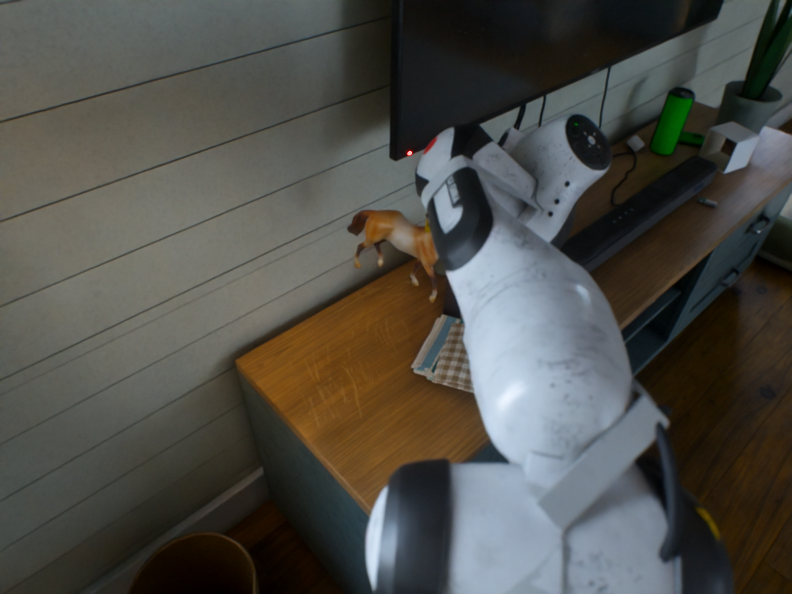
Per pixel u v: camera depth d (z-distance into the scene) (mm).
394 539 326
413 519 328
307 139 1014
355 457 1002
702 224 1537
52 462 1007
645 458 379
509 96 1144
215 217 968
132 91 768
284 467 1256
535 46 1116
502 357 361
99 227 838
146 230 892
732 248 1792
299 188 1062
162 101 803
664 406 357
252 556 1445
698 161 1648
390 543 327
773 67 1729
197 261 991
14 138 703
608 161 629
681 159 1786
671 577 316
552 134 623
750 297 2198
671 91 1695
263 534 1487
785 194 1929
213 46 811
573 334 353
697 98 2195
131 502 1205
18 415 911
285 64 904
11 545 1044
